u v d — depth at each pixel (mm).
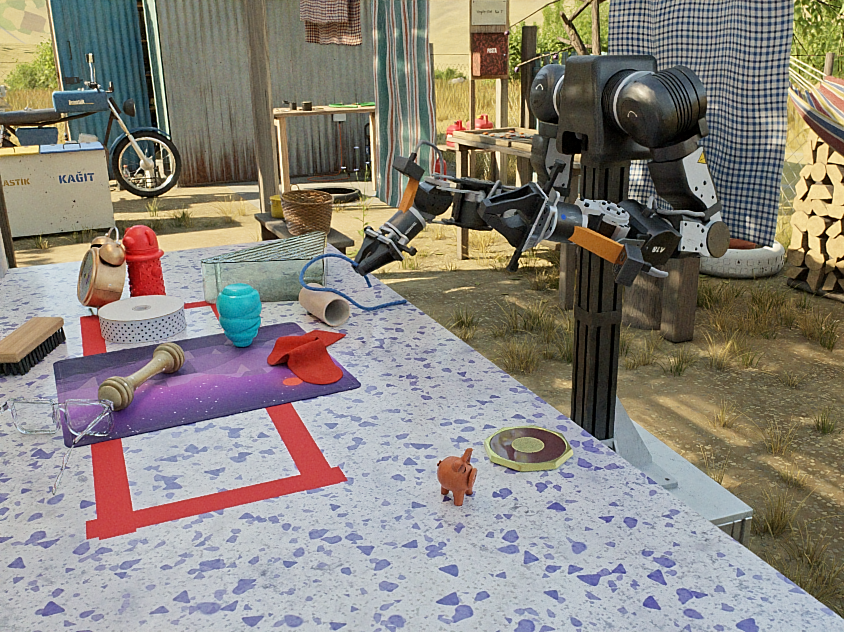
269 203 4198
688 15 1392
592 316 1414
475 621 666
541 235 1094
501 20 6847
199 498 857
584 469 901
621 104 1200
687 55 1403
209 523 812
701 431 2728
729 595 691
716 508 1421
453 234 5644
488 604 687
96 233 5827
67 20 7475
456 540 777
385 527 800
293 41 7859
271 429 1011
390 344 1292
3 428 1027
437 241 5452
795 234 4151
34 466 930
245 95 7805
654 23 1461
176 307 1367
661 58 1454
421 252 5096
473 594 699
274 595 703
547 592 700
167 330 1340
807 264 4127
